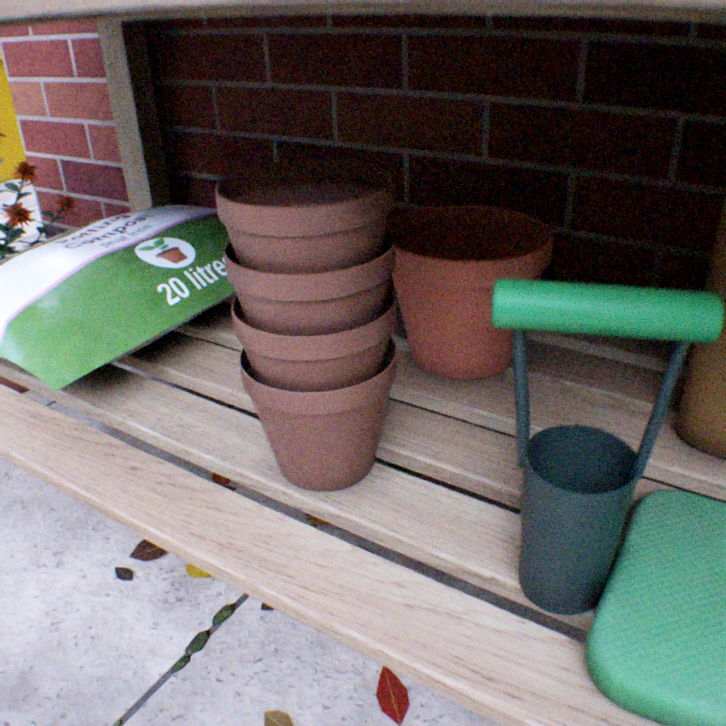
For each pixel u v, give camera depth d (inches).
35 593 33.15
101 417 27.03
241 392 27.56
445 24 31.28
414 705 27.47
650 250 30.86
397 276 26.54
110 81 41.02
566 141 30.74
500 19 29.83
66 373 24.59
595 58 28.43
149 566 34.62
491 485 22.27
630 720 14.87
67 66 46.68
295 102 37.81
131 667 29.40
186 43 40.07
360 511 21.31
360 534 21.22
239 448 24.34
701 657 14.95
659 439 23.84
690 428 22.98
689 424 22.99
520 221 28.69
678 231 29.79
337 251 17.57
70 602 32.64
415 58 32.86
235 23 37.55
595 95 29.13
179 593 33.03
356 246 17.80
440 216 29.81
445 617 17.67
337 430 20.30
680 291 13.87
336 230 17.05
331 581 18.89
